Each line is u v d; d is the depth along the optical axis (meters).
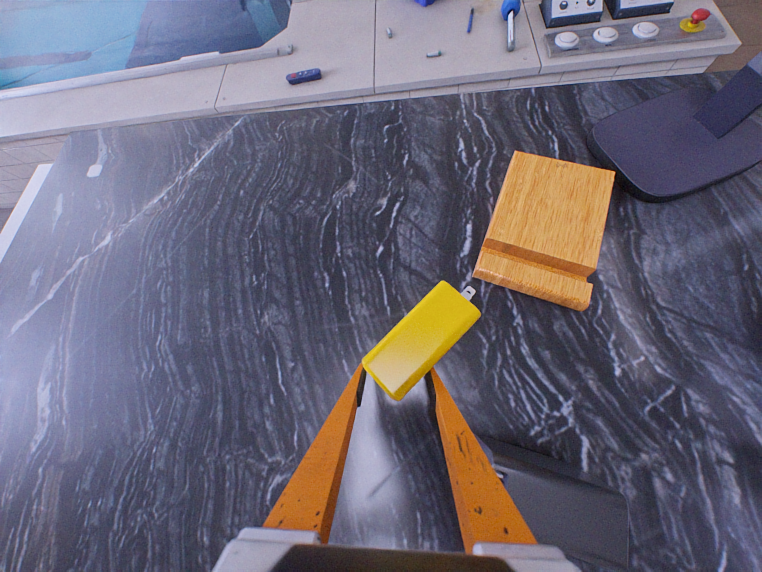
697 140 0.225
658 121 0.236
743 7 1.293
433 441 0.189
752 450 0.164
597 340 0.196
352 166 0.278
